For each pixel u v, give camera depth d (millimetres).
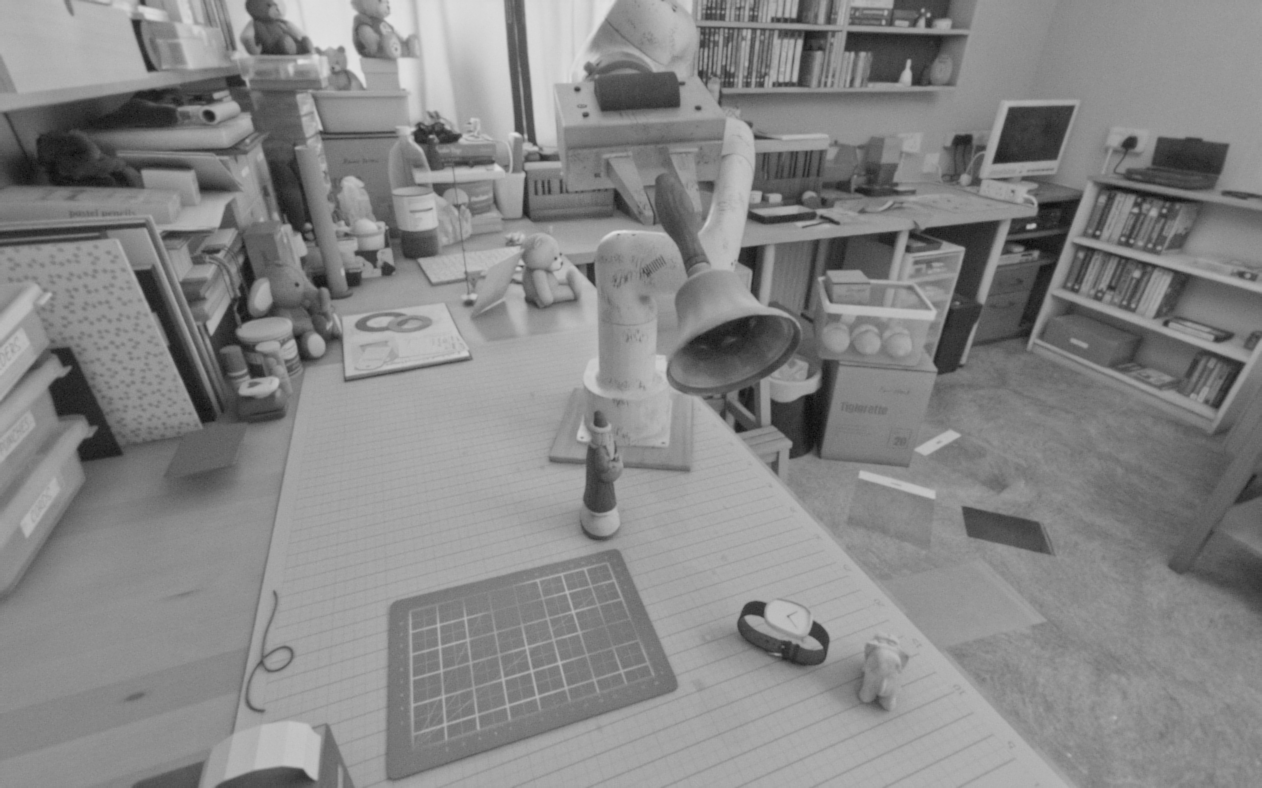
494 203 2201
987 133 2849
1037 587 1582
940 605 1527
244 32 1537
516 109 1998
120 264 711
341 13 1688
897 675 488
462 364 1050
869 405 1948
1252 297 2213
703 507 724
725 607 593
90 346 746
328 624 570
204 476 771
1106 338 2693
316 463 793
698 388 376
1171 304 2416
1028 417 2336
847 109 2556
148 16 895
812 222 2069
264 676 522
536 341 1137
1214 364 2259
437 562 641
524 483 761
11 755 464
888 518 1814
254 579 621
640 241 717
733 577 627
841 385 1930
